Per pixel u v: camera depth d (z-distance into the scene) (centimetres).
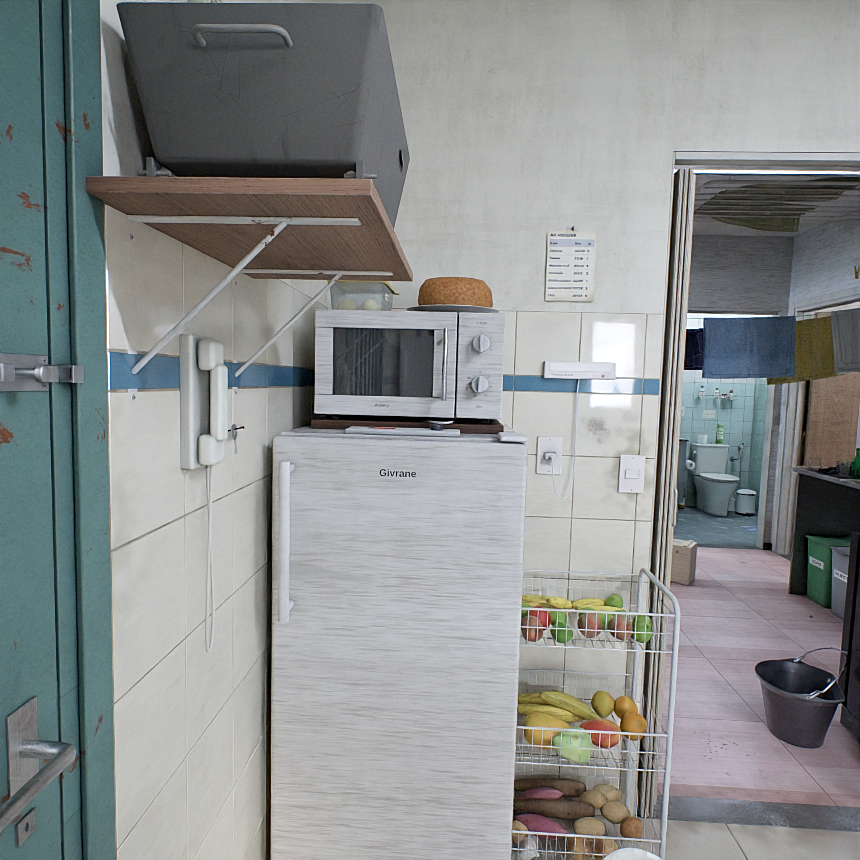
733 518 666.1
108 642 73.8
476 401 144.9
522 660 196.2
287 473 123.2
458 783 132.9
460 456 126.8
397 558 129.4
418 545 128.9
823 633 355.0
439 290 151.9
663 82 179.2
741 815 201.2
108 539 73.1
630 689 195.0
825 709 233.3
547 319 186.6
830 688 247.3
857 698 243.1
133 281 77.9
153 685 86.4
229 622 115.0
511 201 184.5
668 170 181.2
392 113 87.2
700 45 177.8
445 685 131.2
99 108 68.6
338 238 85.4
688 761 229.5
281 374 143.3
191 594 98.0
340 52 68.9
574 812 180.8
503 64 181.3
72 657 68.5
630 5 177.9
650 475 188.9
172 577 91.2
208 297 76.8
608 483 189.8
